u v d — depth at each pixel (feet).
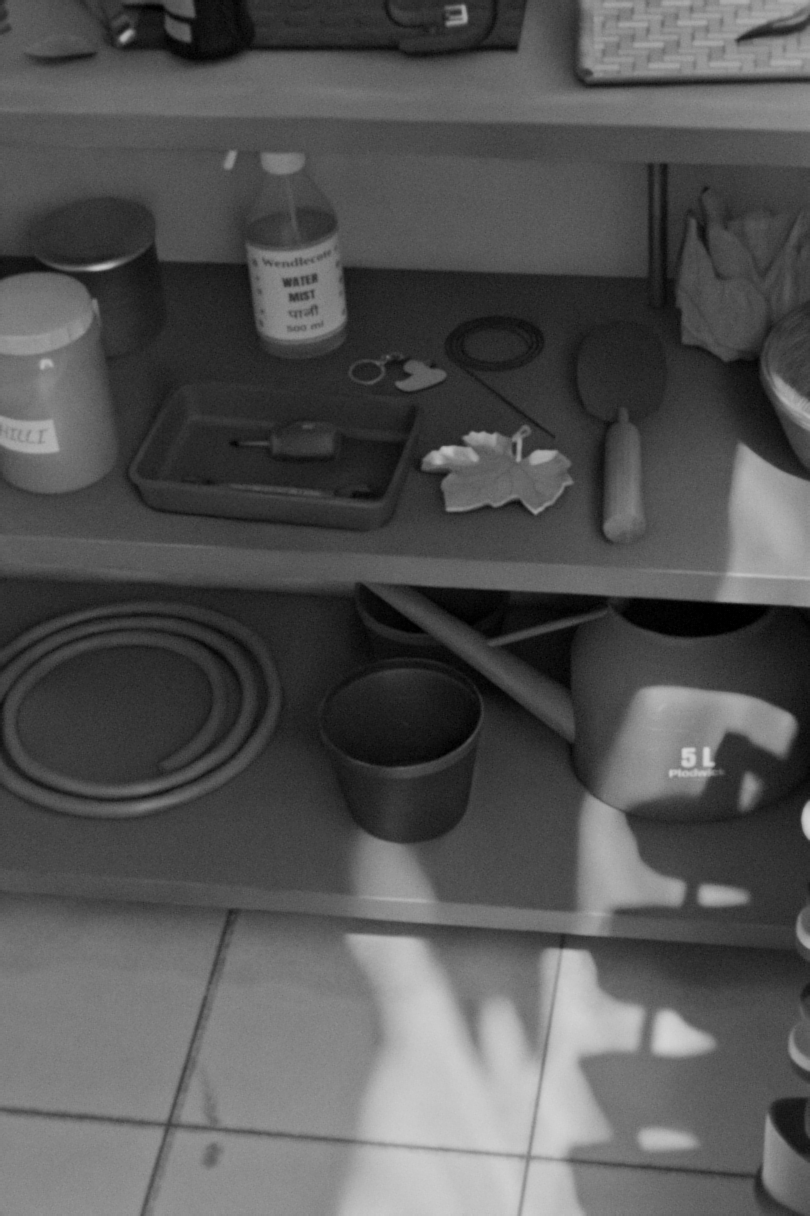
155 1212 6.556
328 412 6.440
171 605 7.856
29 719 7.565
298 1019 7.030
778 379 6.247
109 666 7.729
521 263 7.078
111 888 7.071
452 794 6.978
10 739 7.427
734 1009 6.968
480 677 7.441
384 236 7.086
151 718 7.537
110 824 7.204
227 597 7.949
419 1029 6.977
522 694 7.048
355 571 6.132
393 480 6.123
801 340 6.339
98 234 6.660
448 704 7.158
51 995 7.148
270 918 7.327
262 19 5.610
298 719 7.497
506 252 7.060
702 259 6.422
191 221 7.150
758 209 6.350
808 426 5.982
